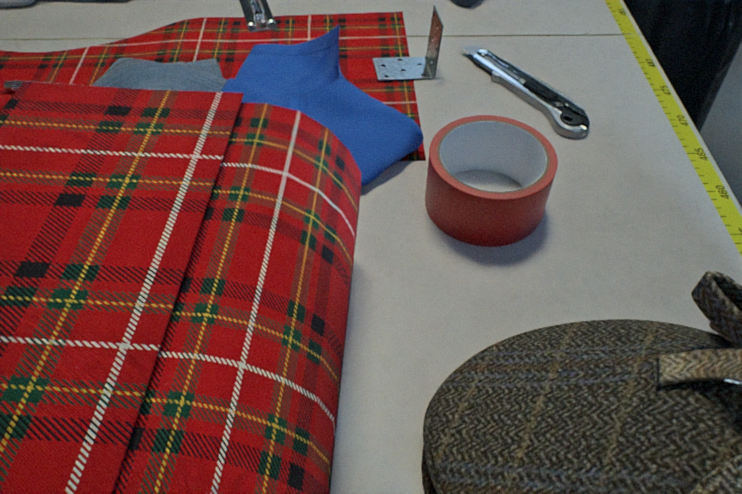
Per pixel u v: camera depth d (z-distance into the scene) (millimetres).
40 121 366
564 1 750
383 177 544
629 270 472
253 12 712
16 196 325
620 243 491
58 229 310
